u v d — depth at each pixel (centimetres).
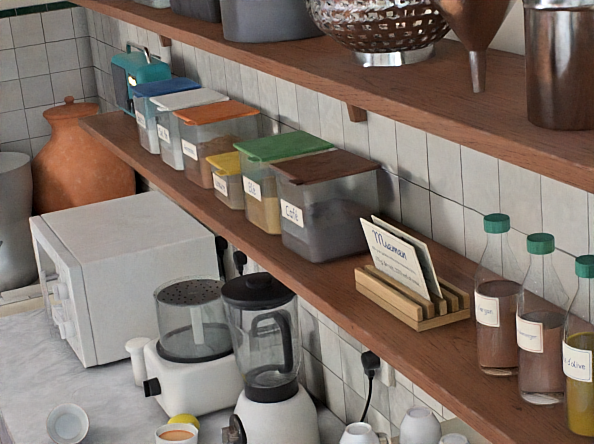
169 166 237.5
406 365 139.7
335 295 162.2
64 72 371.7
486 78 134.9
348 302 159.3
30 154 374.0
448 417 189.0
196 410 239.3
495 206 161.2
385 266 158.2
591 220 140.8
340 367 229.0
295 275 171.1
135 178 354.4
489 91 128.2
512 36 148.7
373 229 155.9
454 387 132.1
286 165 178.5
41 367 273.2
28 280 325.9
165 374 236.7
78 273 260.4
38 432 241.7
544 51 107.7
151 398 252.2
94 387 260.1
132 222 286.1
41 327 297.0
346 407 230.6
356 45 146.6
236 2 173.9
